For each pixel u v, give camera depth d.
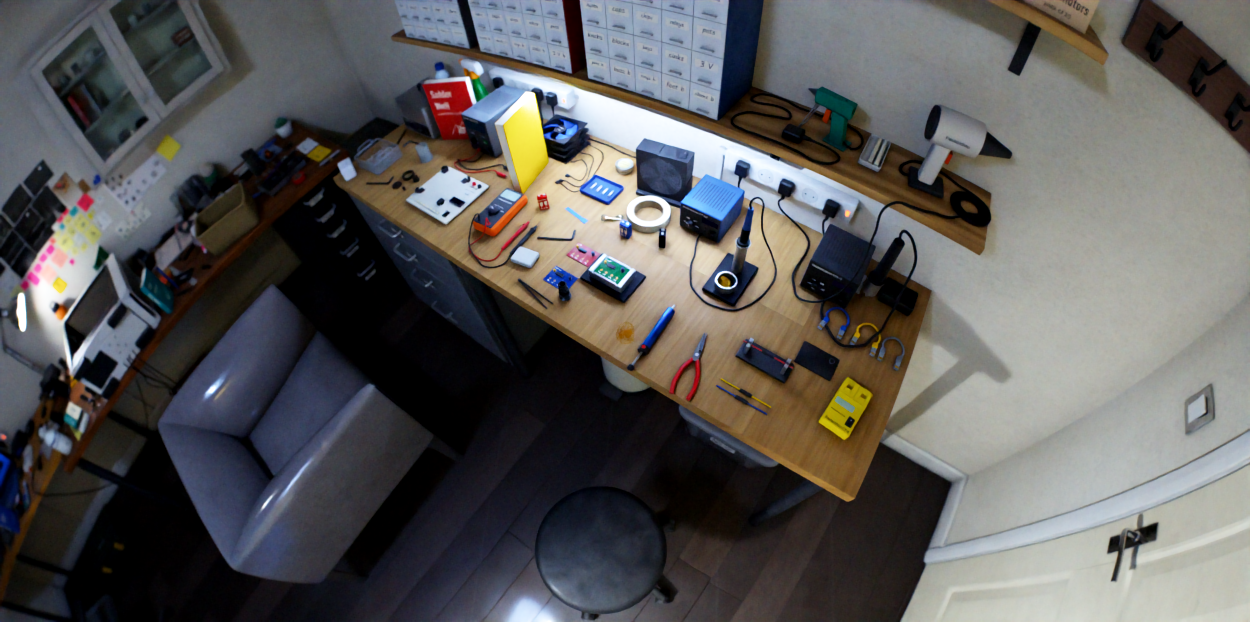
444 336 2.042
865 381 0.928
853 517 1.529
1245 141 0.265
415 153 1.432
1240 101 0.238
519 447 1.754
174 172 1.465
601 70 0.955
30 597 0.801
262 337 1.301
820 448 0.858
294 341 1.432
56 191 0.944
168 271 1.370
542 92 1.336
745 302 1.052
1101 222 0.615
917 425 1.473
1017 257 0.815
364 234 2.016
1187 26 0.268
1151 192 0.494
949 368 1.187
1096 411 0.865
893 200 0.755
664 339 1.010
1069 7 0.347
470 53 1.140
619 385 1.807
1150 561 0.442
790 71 0.876
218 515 0.921
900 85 0.746
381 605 1.407
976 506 1.284
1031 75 0.553
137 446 1.669
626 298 1.061
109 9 0.757
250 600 1.359
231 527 0.917
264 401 1.325
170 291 1.305
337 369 1.444
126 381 1.134
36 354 1.014
